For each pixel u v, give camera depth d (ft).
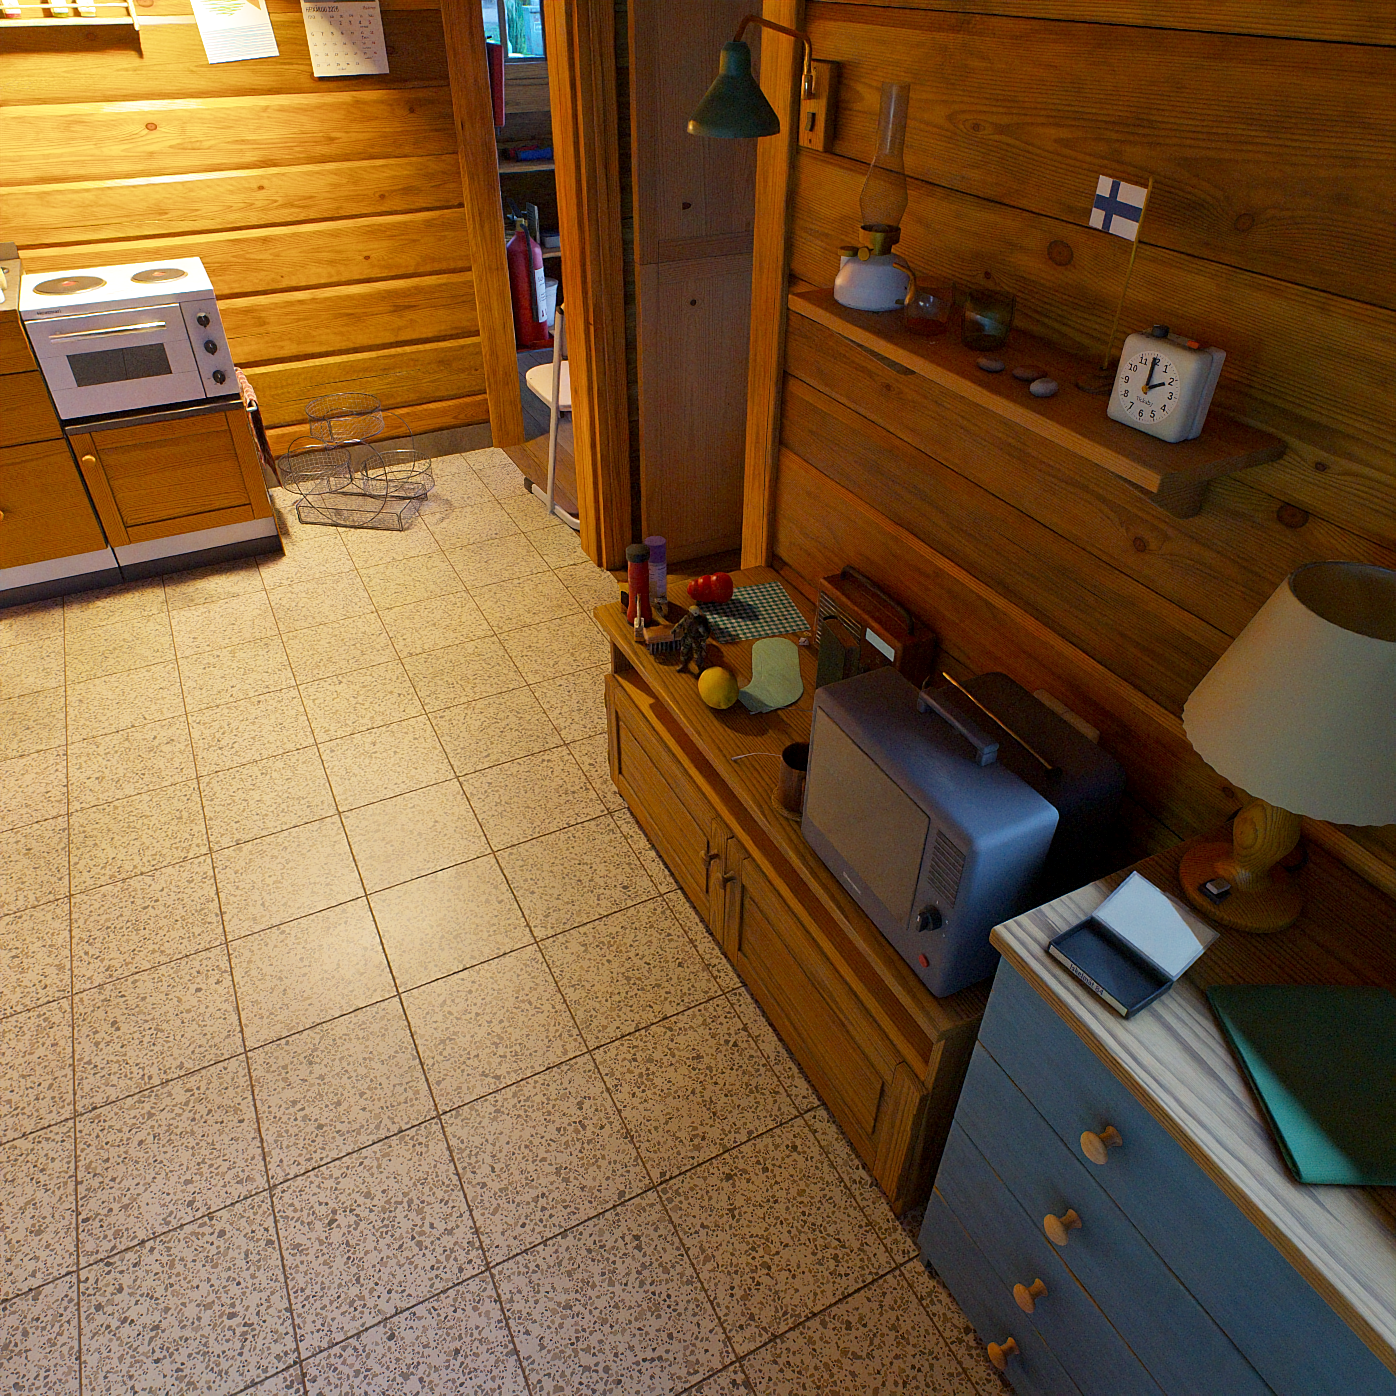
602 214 9.211
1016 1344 4.621
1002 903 4.331
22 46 9.740
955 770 4.344
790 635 7.057
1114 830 5.246
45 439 9.871
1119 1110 3.500
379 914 7.411
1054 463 4.934
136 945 7.176
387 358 12.866
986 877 4.142
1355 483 3.656
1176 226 4.014
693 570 11.446
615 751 7.955
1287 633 3.185
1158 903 3.735
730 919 6.622
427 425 13.582
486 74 11.588
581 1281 5.396
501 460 13.821
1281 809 3.625
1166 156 3.972
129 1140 6.016
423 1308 5.287
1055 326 4.694
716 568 11.484
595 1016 6.719
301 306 12.088
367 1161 5.919
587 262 9.484
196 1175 5.849
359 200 11.759
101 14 9.886
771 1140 6.032
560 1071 6.393
